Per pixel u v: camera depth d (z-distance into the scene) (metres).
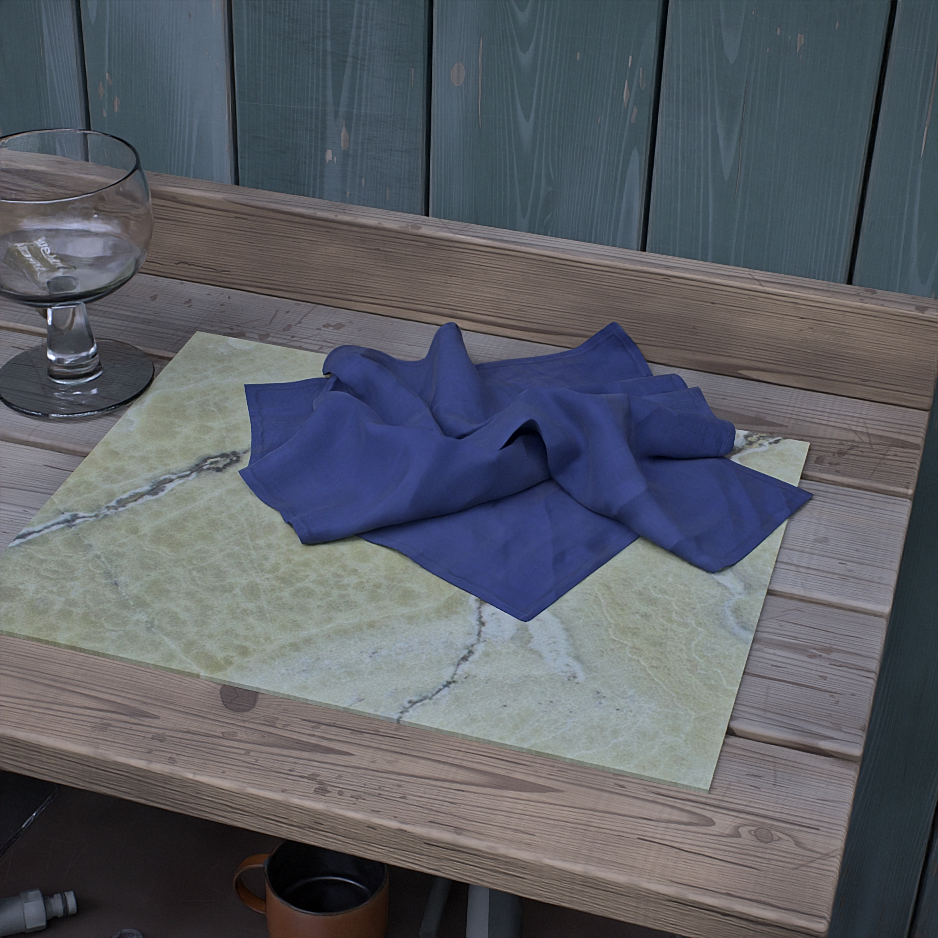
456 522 1.089
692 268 1.219
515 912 1.283
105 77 1.350
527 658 0.992
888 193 1.224
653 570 1.060
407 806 0.903
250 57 1.307
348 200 1.343
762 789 0.920
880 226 1.237
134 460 1.137
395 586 1.041
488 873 0.891
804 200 1.243
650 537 1.068
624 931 1.309
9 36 1.356
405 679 0.975
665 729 0.949
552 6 1.224
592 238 1.302
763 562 1.069
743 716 0.964
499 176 1.298
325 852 1.323
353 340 1.270
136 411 1.182
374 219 1.264
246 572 1.047
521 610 1.024
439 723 0.948
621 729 0.948
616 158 1.266
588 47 1.231
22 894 1.284
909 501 1.130
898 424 1.202
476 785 0.916
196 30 1.310
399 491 1.071
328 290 1.300
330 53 1.288
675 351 1.245
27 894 1.285
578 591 1.042
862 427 1.197
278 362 1.237
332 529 1.067
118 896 1.322
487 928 1.264
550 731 0.945
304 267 1.296
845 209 1.238
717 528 1.090
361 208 1.277
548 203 1.298
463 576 1.048
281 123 1.327
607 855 0.880
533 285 1.250
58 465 1.135
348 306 1.302
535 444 1.119
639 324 1.242
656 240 1.290
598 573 1.056
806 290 1.198
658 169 1.262
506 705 0.961
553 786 0.917
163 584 1.036
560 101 1.256
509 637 1.007
